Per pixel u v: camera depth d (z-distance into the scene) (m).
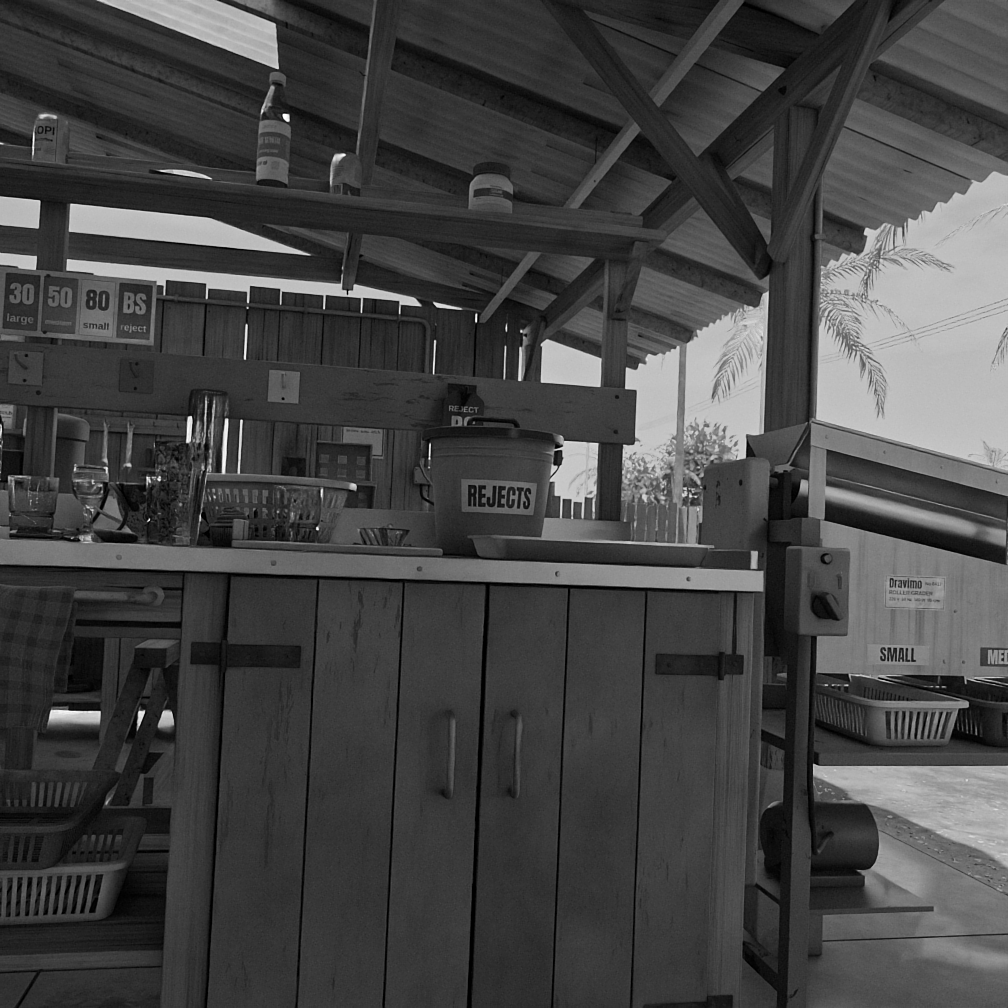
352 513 1.997
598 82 2.808
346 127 3.644
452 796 1.397
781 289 2.261
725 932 1.489
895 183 2.878
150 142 4.192
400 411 2.018
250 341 4.744
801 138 2.263
